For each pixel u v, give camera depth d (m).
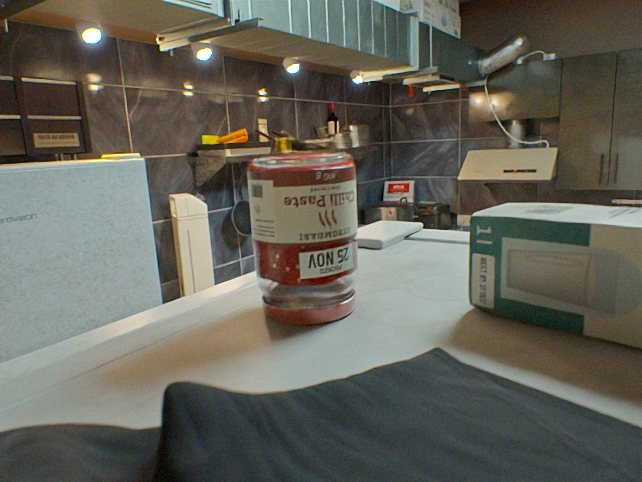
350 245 0.314
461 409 0.203
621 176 2.935
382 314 0.327
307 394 0.203
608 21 3.095
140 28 1.361
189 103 2.317
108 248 1.290
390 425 0.194
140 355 0.280
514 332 0.286
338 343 0.283
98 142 1.951
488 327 0.295
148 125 2.138
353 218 0.316
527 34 3.378
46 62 1.763
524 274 0.291
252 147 2.348
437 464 0.170
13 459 0.152
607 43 3.121
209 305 0.364
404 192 3.849
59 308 1.193
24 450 0.156
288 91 2.933
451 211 3.946
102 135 1.963
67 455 0.154
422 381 0.225
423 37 2.367
